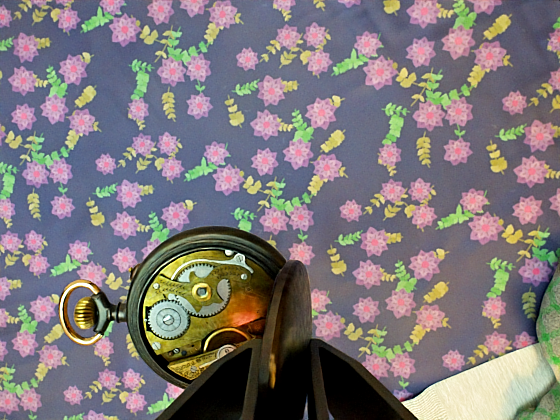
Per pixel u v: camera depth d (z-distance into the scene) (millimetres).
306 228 433
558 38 395
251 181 434
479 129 409
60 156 450
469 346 428
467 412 432
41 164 453
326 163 425
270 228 436
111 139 443
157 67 432
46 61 442
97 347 466
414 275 427
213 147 434
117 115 440
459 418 433
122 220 450
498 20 398
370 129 418
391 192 422
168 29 427
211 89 429
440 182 416
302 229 433
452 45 404
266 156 430
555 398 401
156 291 126
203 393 100
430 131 413
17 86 447
